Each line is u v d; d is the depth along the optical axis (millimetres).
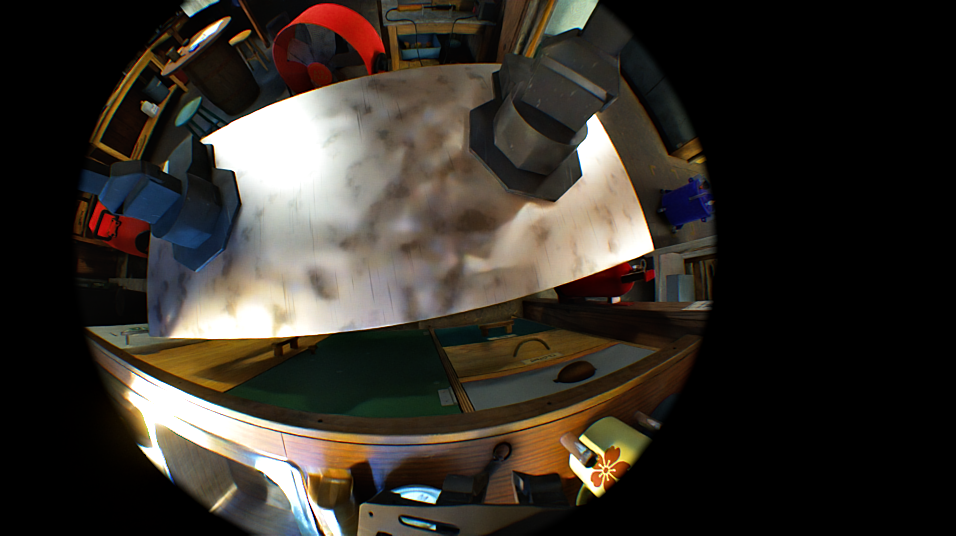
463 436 178
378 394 351
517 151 250
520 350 494
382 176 295
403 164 296
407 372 455
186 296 288
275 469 177
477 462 168
